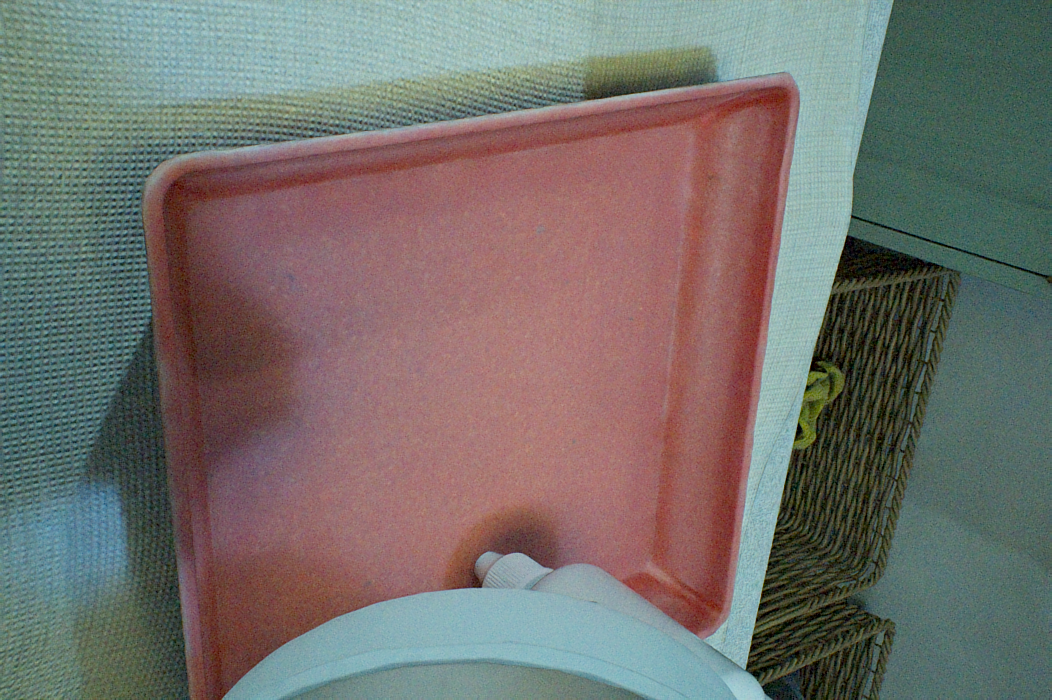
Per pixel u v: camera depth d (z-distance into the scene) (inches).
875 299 67.42
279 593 11.49
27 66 8.93
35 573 10.42
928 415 68.80
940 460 68.62
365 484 11.68
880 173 53.82
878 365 67.98
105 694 11.33
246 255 9.97
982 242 50.47
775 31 13.85
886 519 72.08
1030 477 64.54
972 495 67.37
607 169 12.25
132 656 11.36
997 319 64.70
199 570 10.45
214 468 10.52
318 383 10.89
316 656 5.54
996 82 49.14
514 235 11.75
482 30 11.30
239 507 10.84
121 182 9.61
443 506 12.48
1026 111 48.33
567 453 13.42
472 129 9.86
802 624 68.85
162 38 9.45
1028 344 63.55
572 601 6.00
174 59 9.56
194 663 10.02
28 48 8.89
